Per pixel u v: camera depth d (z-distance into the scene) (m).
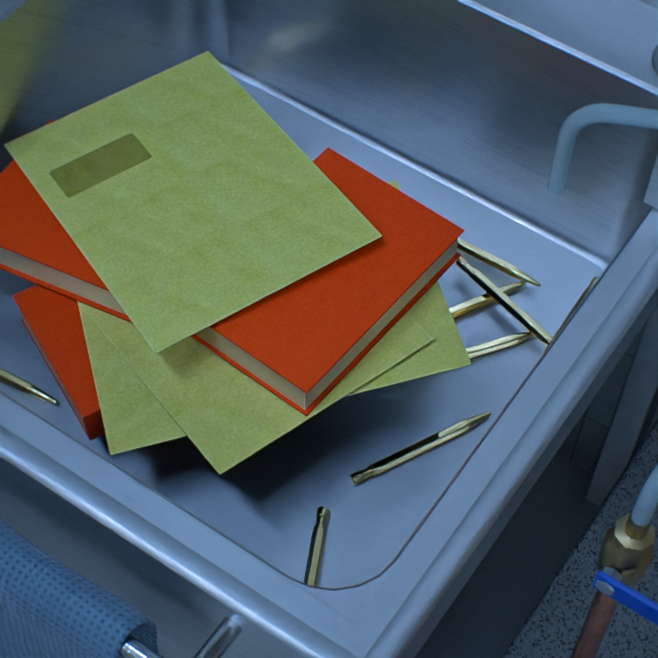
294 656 0.909
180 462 1.218
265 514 1.192
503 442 0.989
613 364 1.070
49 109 1.330
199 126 1.279
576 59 1.213
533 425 0.997
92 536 0.979
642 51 1.211
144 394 1.161
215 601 0.924
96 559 1.029
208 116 1.287
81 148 1.275
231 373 1.163
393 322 1.185
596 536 1.263
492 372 1.278
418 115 1.369
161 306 1.147
